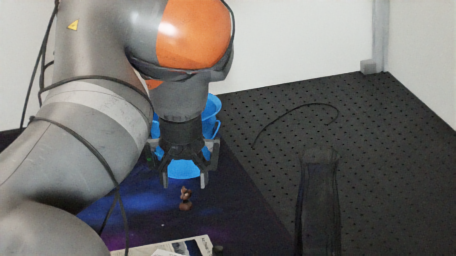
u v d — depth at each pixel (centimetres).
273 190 217.3
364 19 261.4
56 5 147.1
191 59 147.9
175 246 200.4
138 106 138.2
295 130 239.9
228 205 212.7
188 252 198.5
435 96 243.0
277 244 199.7
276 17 254.5
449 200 210.8
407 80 255.8
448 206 208.9
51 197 133.7
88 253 123.5
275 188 217.9
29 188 130.5
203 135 218.9
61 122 133.3
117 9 145.1
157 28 145.6
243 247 199.3
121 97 136.6
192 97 192.2
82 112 133.9
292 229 204.2
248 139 237.1
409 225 203.5
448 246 196.7
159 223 207.9
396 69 260.7
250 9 251.7
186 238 202.6
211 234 203.7
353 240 200.1
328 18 258.5
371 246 197.9
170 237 203.3
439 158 225.9
